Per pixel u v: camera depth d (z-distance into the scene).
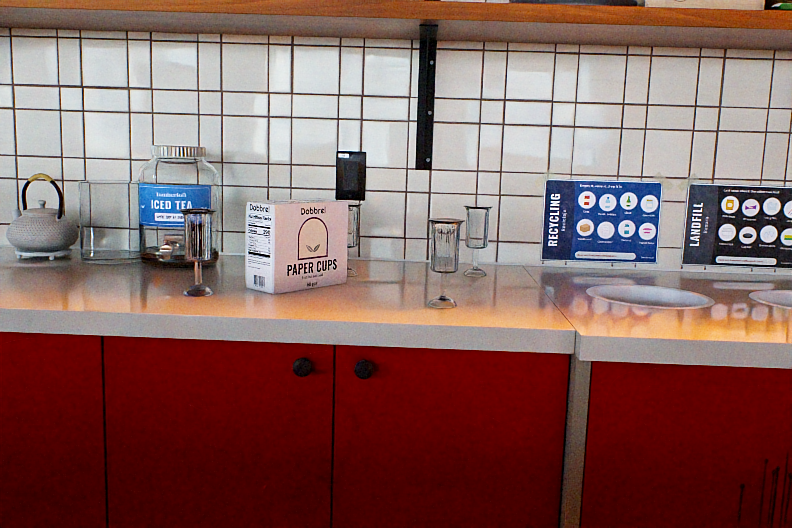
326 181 1.829
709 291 1.572
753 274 1.818
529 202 1.823
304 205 1.423
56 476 1.288
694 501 1.225
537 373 1.237
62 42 1.798
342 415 1.257
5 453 1.284
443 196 1.826
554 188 1.814
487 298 1.423
